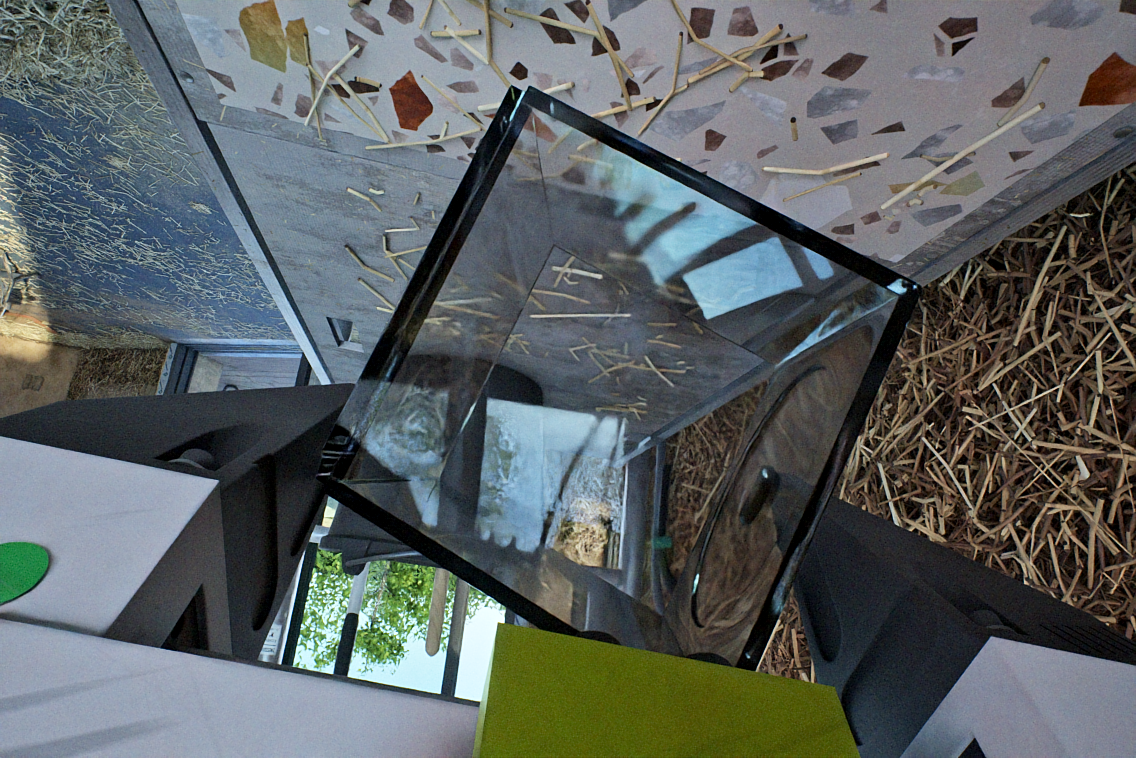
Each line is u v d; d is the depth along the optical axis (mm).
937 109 335
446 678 3177
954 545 600
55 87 2004
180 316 3882
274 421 99
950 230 432
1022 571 544
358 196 489
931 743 82
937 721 82
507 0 307
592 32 314
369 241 554
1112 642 87
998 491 552
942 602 87
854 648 102
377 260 586
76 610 54
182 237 2873
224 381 5257
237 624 84
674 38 315
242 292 3391
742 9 295
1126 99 314
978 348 612
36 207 2785
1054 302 541
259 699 50
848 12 290
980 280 675
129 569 59
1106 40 286
